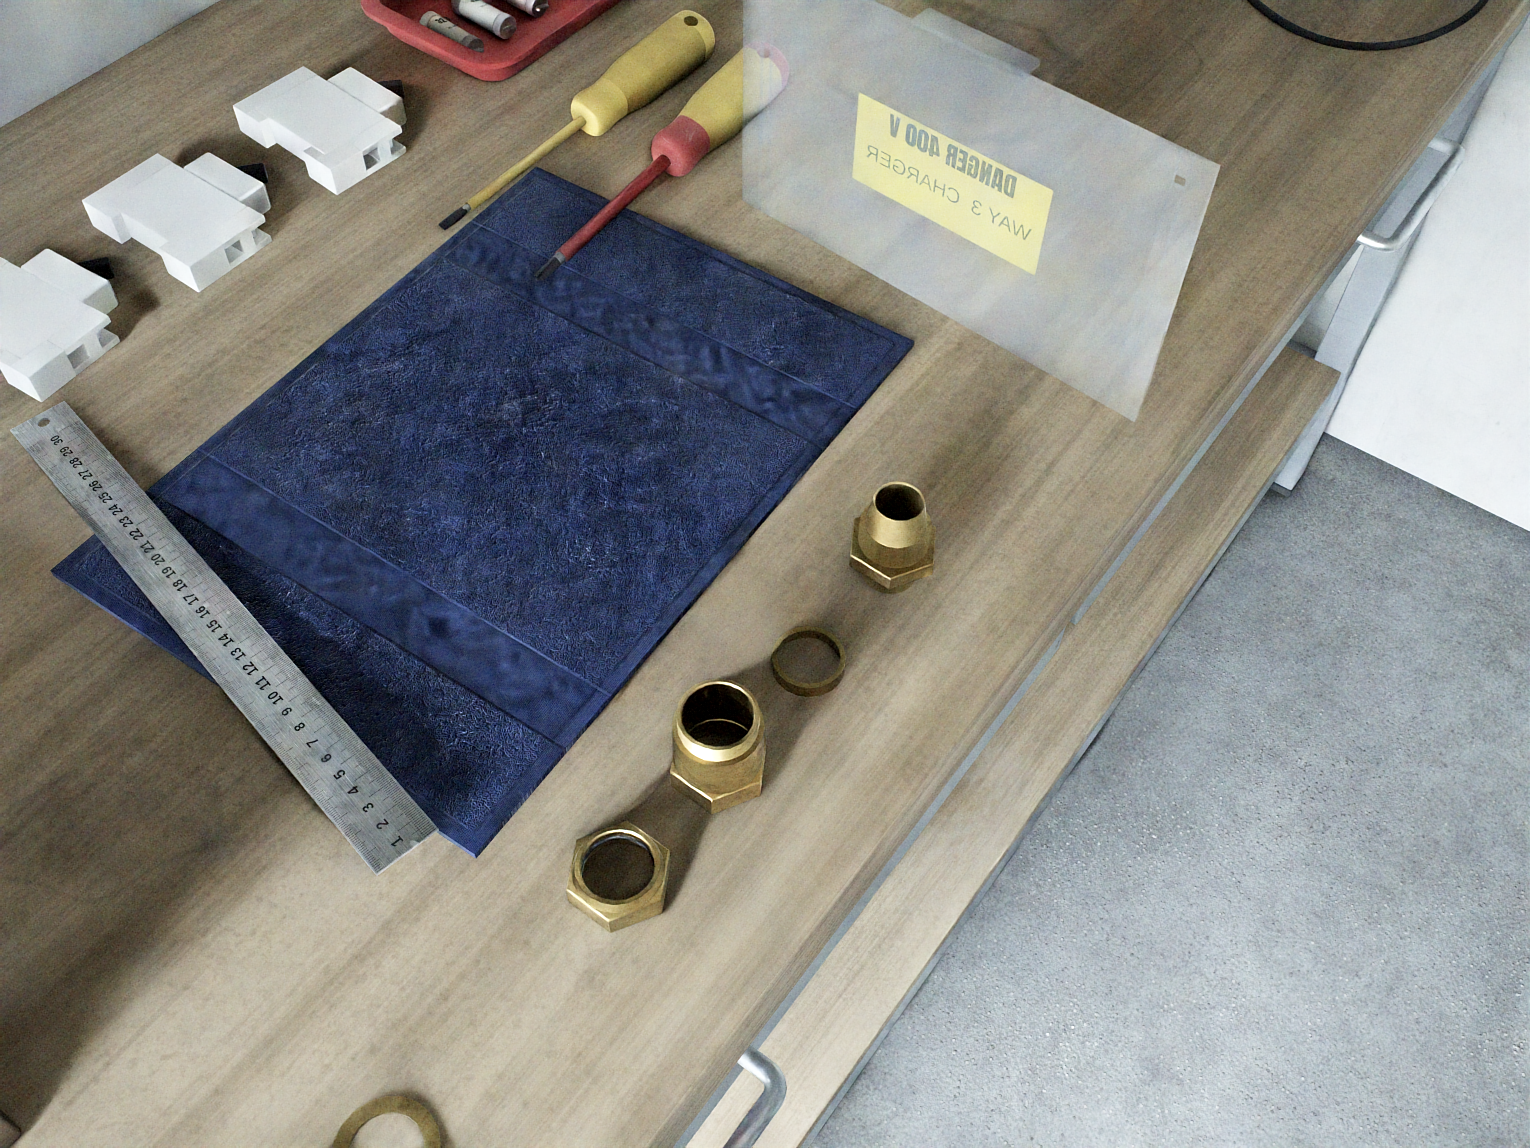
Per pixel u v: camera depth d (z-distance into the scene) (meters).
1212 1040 1.414
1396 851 1.537
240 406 0.706
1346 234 0.799
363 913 0.552
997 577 0.650
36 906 0.552
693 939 0.547
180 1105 0.509
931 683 0.616
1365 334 1.605
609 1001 0.533
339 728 0.581
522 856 0.566
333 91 0.828
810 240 0.783
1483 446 1.759
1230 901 1.501
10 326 0.712
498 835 0.572
